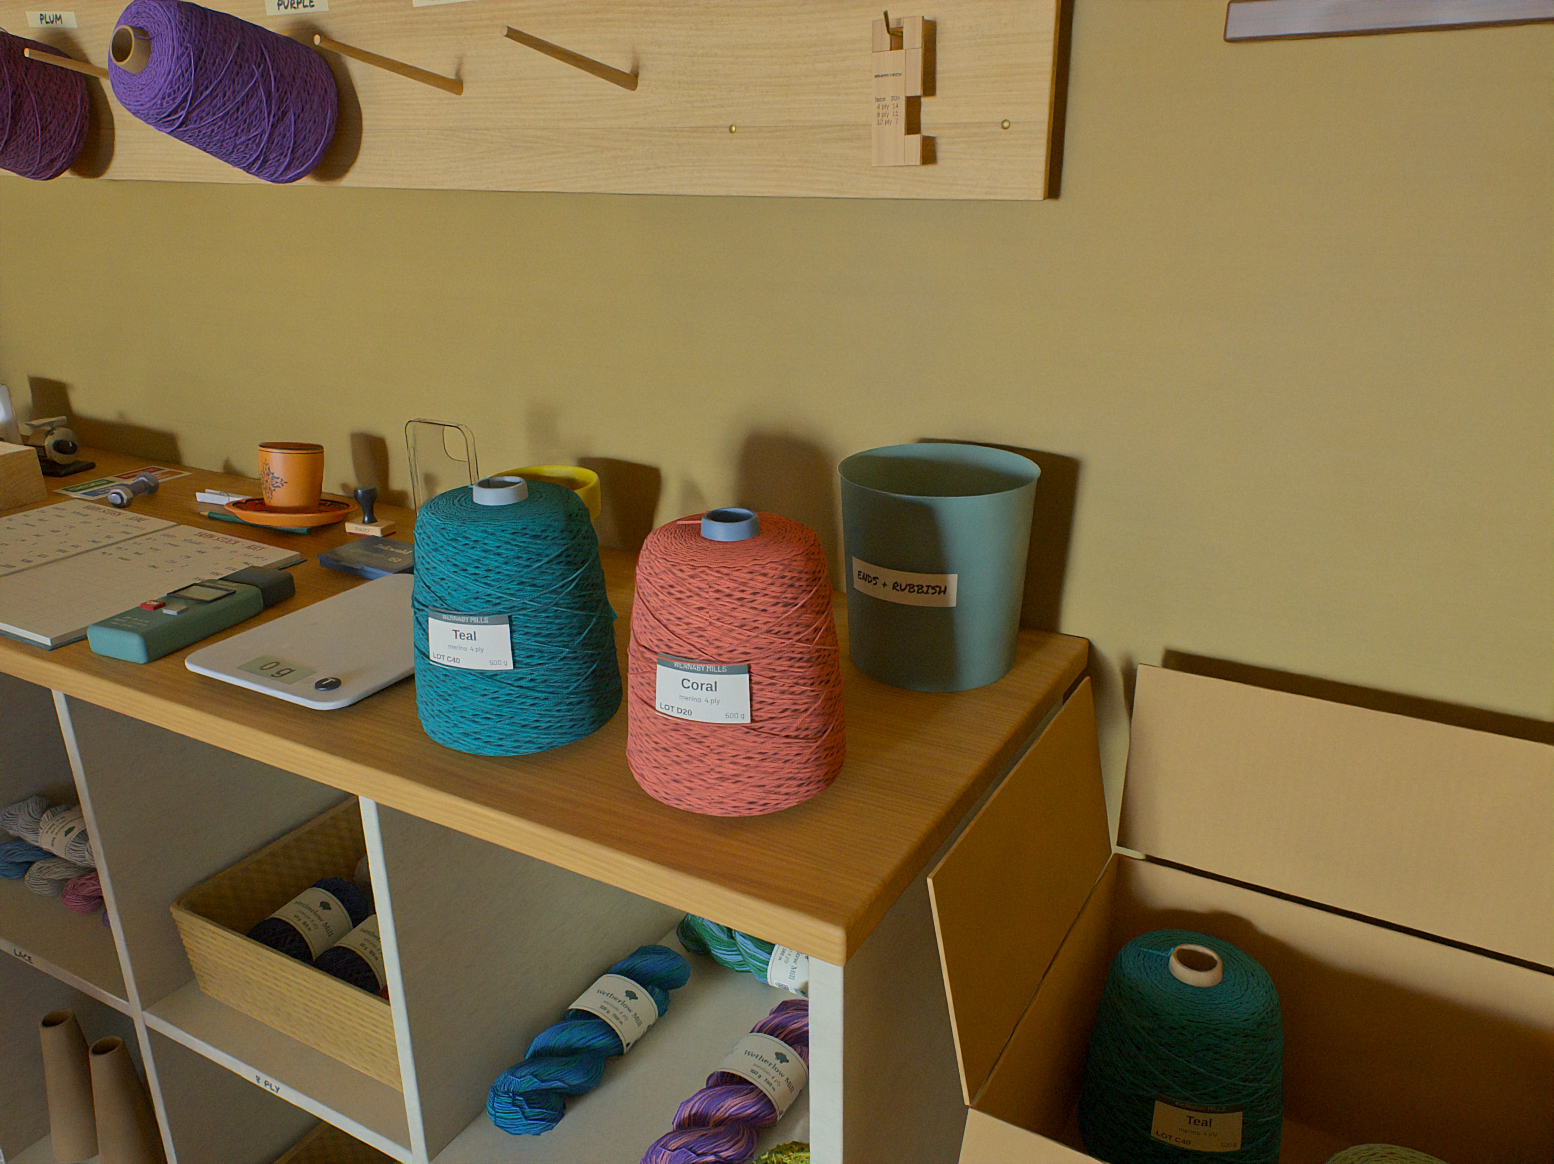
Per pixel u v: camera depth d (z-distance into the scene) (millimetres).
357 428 1334
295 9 1141
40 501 1372
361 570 1123
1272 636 896
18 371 1634
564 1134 980
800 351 1021
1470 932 828
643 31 964
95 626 960
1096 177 856
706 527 704
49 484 1437
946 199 884
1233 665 918
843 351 1000
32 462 1357
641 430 1134
